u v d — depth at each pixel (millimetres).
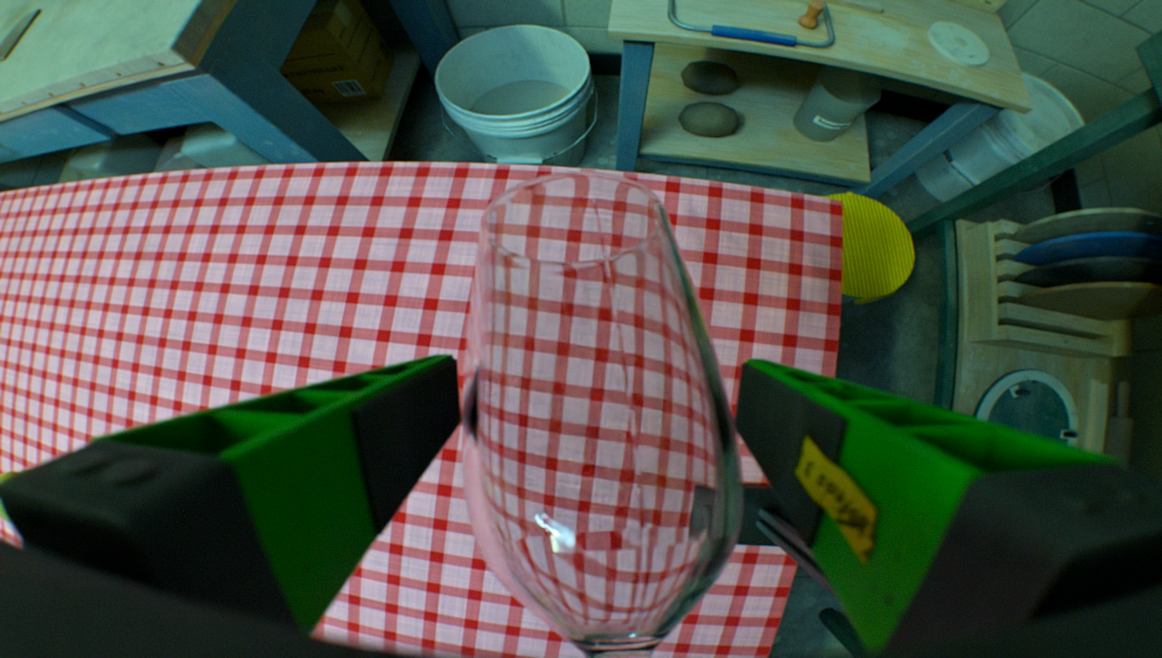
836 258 379
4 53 345
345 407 57
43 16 352
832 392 71
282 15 471
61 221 451
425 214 408
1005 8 602
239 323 413
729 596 362
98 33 329
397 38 1047
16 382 438
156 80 388
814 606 1018
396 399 71
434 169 411
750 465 371
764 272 383
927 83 500
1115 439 692
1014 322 709
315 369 403
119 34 324
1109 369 737
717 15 516
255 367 408
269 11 447
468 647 373
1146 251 495
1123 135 385
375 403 64
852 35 501
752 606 360
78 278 439
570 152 1035
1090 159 888
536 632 371
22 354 440
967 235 781
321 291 409
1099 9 494
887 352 1059
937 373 812
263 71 468
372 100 1014
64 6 348
